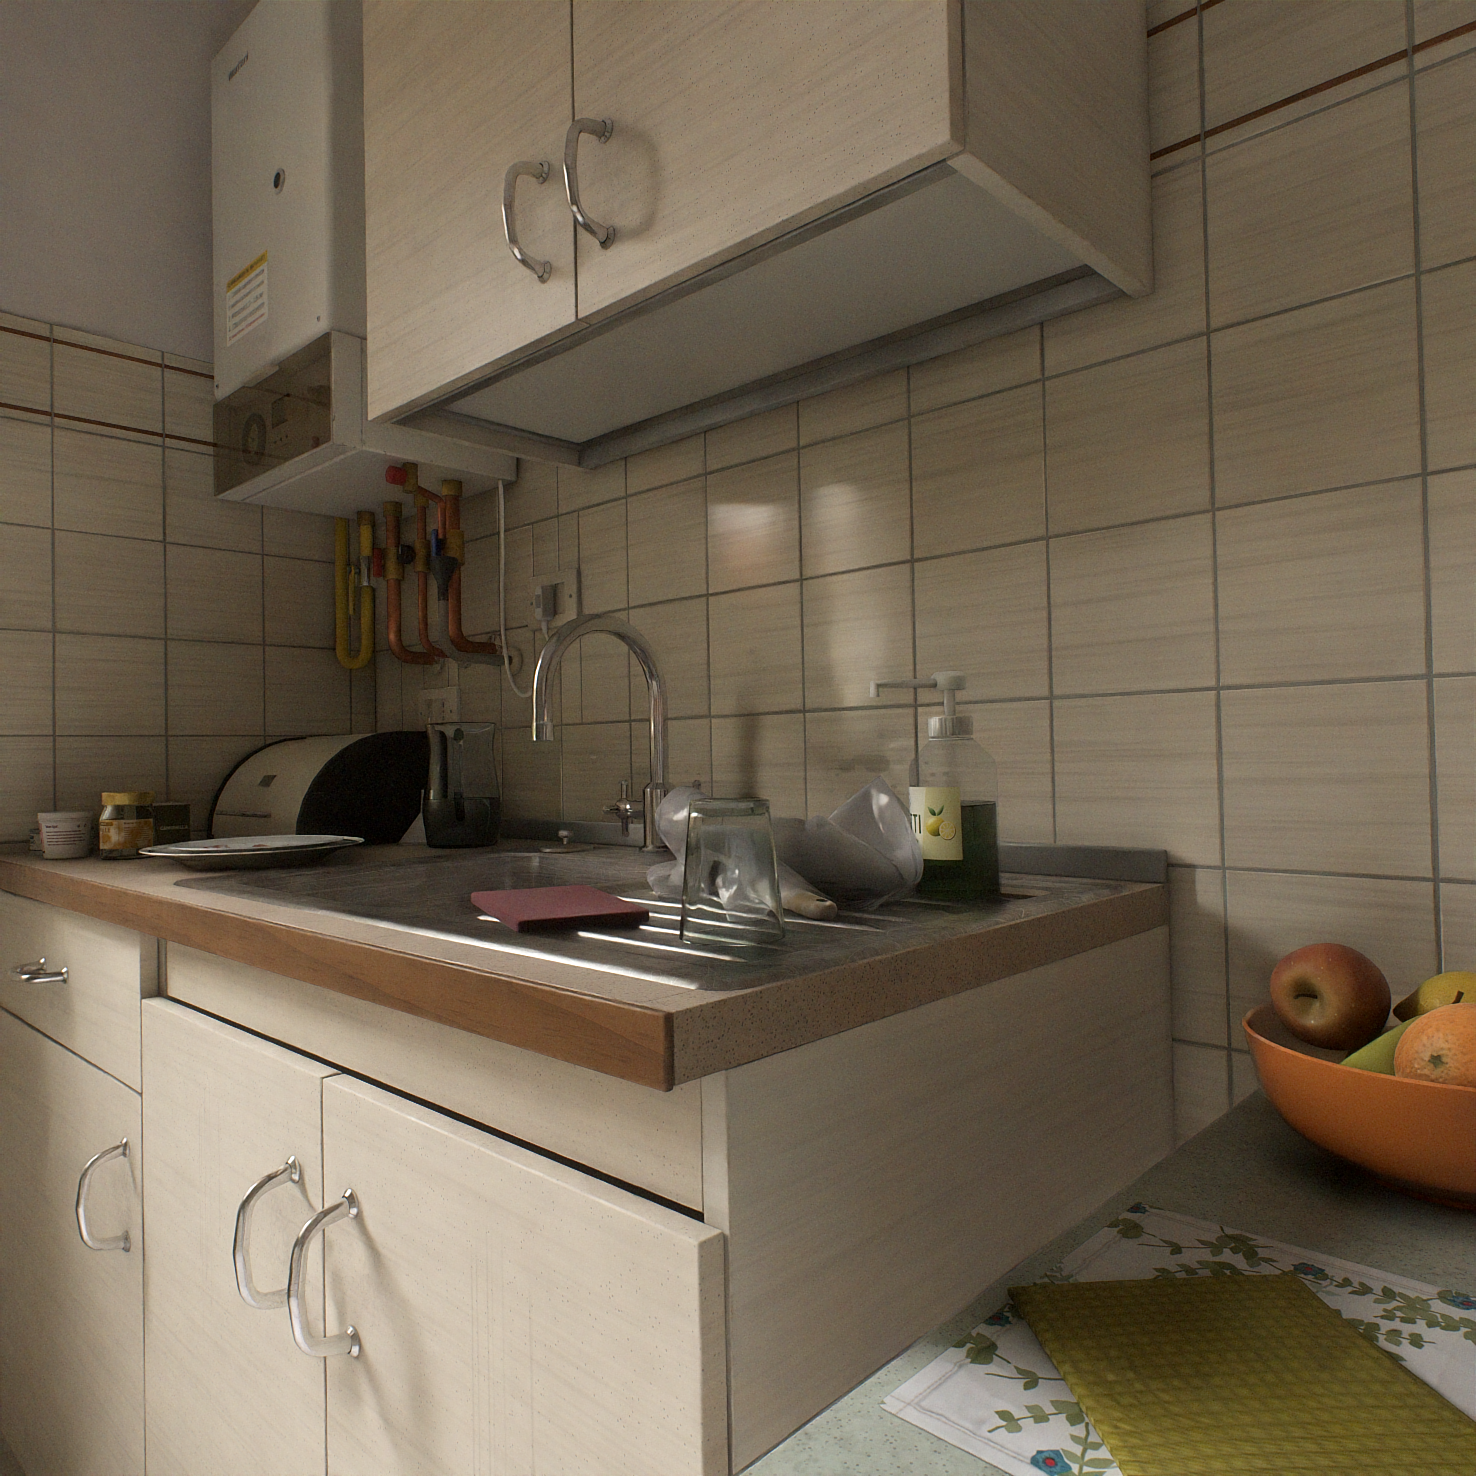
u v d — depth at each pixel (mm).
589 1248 558
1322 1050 752
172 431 1670
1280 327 860
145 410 1642
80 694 1567
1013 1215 710
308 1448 791
